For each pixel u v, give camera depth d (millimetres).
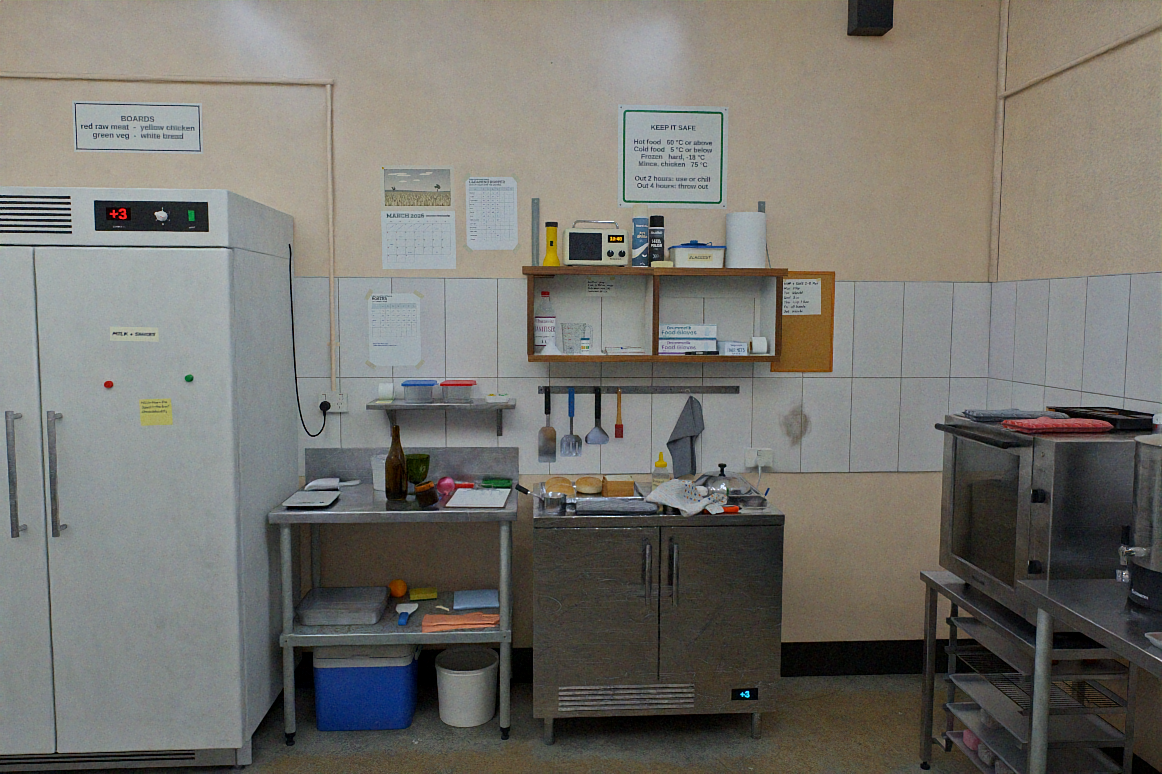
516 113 3403
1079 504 2250
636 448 3535
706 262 3297
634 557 2952
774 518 2974
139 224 2626
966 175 3542
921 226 3547
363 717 3166
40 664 2709
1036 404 3265
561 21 3386
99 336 2641
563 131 3420
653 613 2973
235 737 2769
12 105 3276
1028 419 2463
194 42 3302
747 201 3491
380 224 3402
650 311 3335
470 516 3004
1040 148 3252
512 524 3534
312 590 3322
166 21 3289
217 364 2672
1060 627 2274
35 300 2631
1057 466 2238
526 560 3549
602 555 2944
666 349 3357
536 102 3404
